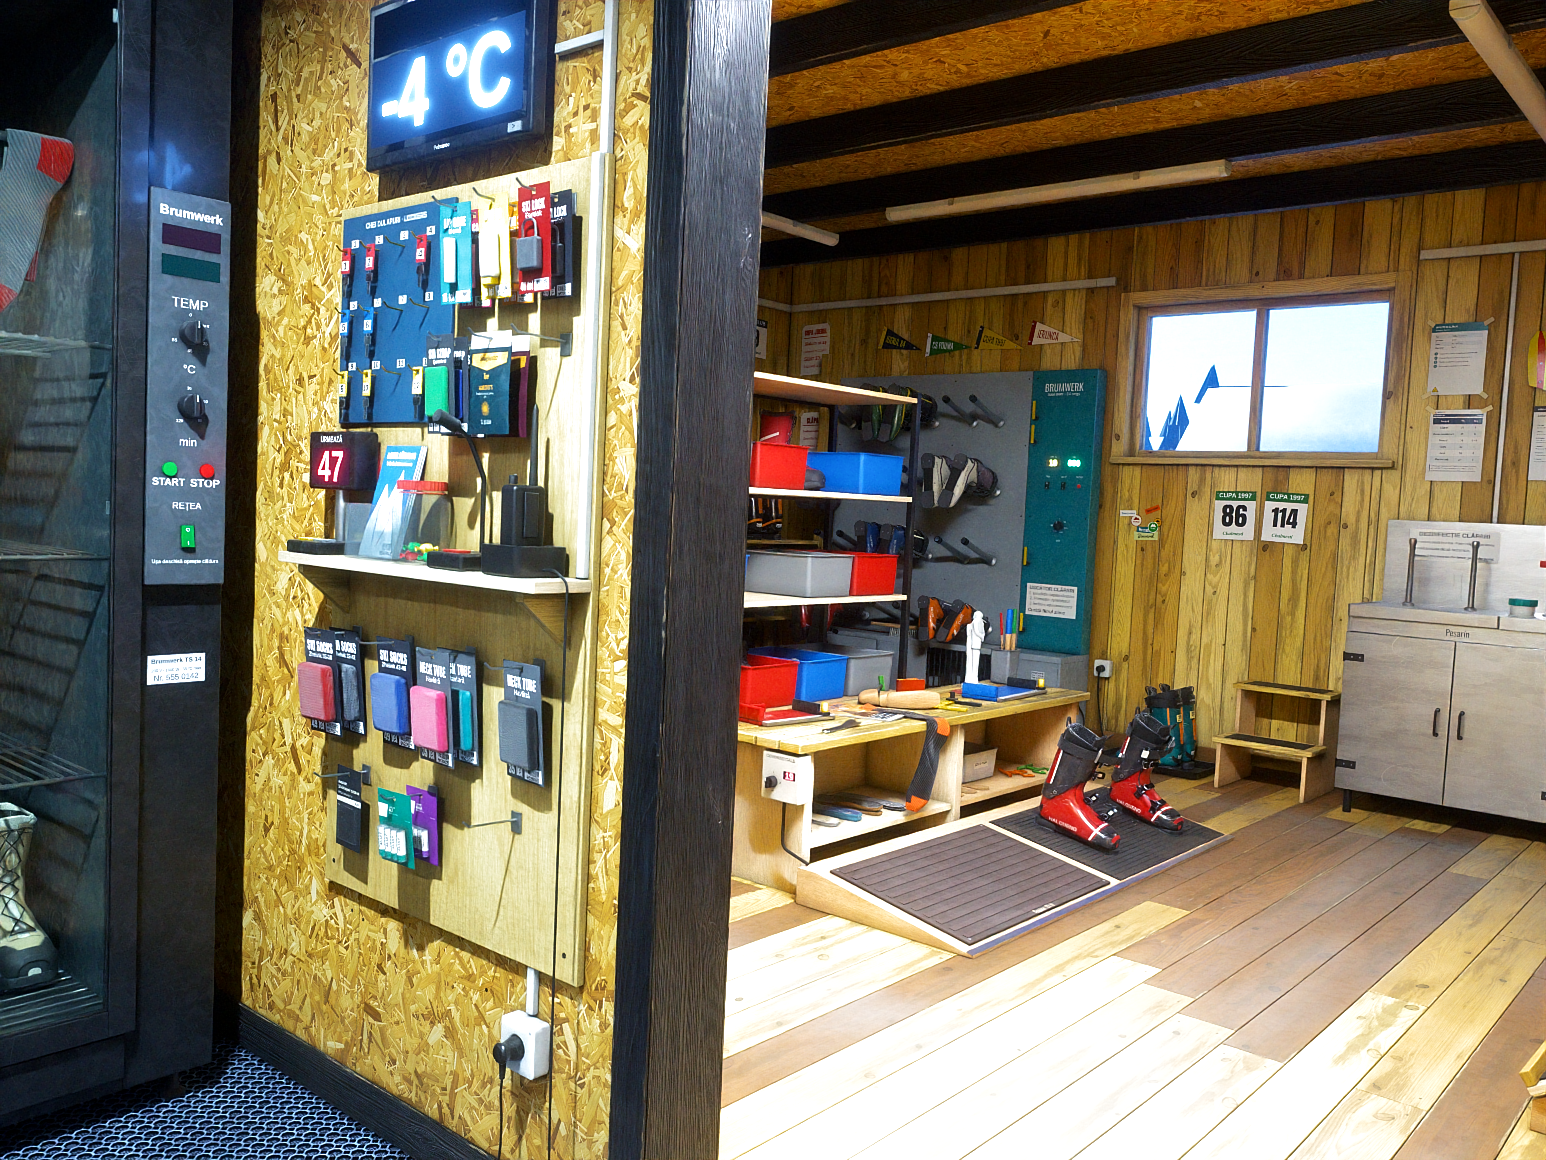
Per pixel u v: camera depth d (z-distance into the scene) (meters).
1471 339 5.209
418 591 2.083
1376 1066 2.692
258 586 2.467
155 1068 2.246
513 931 1.933
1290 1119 2.431
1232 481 5.872
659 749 1.731
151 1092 2.331
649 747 1.741
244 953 2.531
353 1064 2.270
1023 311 6.576
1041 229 5.906
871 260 7.200
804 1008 2.856
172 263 2.129
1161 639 6.111
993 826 4.214
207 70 2.179
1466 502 5.237
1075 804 4.204
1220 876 4.092
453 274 1.896
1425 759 4.881
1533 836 4.852
